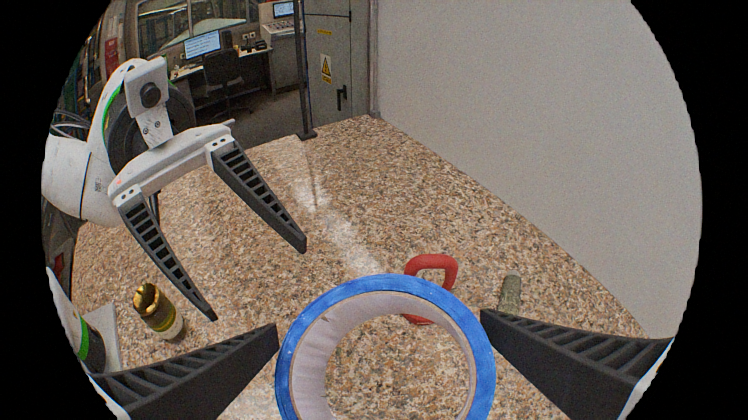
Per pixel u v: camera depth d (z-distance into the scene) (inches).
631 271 17.93
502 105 26.04
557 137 22.02
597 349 2.00
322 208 29.58
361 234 26.98
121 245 24.59
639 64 11.64
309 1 60.04
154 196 9.72
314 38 65.32
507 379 16.37
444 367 17.60
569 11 15.16
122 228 26.60
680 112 8.88
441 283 22.92
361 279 5.27
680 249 11.88
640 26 8.87
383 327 20.11
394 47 35.99
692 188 9.57
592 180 20.15
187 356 2.85
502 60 23.69
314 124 85.23
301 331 5.01
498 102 26.30
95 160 9.02
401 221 28.25
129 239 25.38
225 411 14.31
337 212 29.15
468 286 22.61
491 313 4.59
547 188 24.88
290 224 6.64
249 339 3.94
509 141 27.03
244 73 151.37
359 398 16.07
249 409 14.77
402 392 16.37
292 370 4.62
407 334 19.65
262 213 7.09
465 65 27.79
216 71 107.04
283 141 40.04
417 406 15.56
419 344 19.03
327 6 54.64
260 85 158.81
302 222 28.07
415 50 33.02
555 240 25.73
